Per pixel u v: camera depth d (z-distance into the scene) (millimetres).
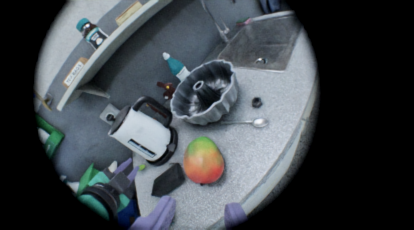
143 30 548
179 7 579
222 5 675
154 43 589
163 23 576
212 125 356
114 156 667
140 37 553
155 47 597
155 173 372
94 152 605
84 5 392
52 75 415
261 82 321
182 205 233
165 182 279
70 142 528
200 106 428
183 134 418
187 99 495
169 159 378
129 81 593
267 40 594
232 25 751
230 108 349
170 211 55
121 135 318
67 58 433
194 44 679
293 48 283
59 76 434
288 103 221
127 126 321
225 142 287
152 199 297
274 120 227
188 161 230
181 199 248
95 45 379
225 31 639
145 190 341
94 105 548
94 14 429
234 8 719
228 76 408
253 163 204
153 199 295
